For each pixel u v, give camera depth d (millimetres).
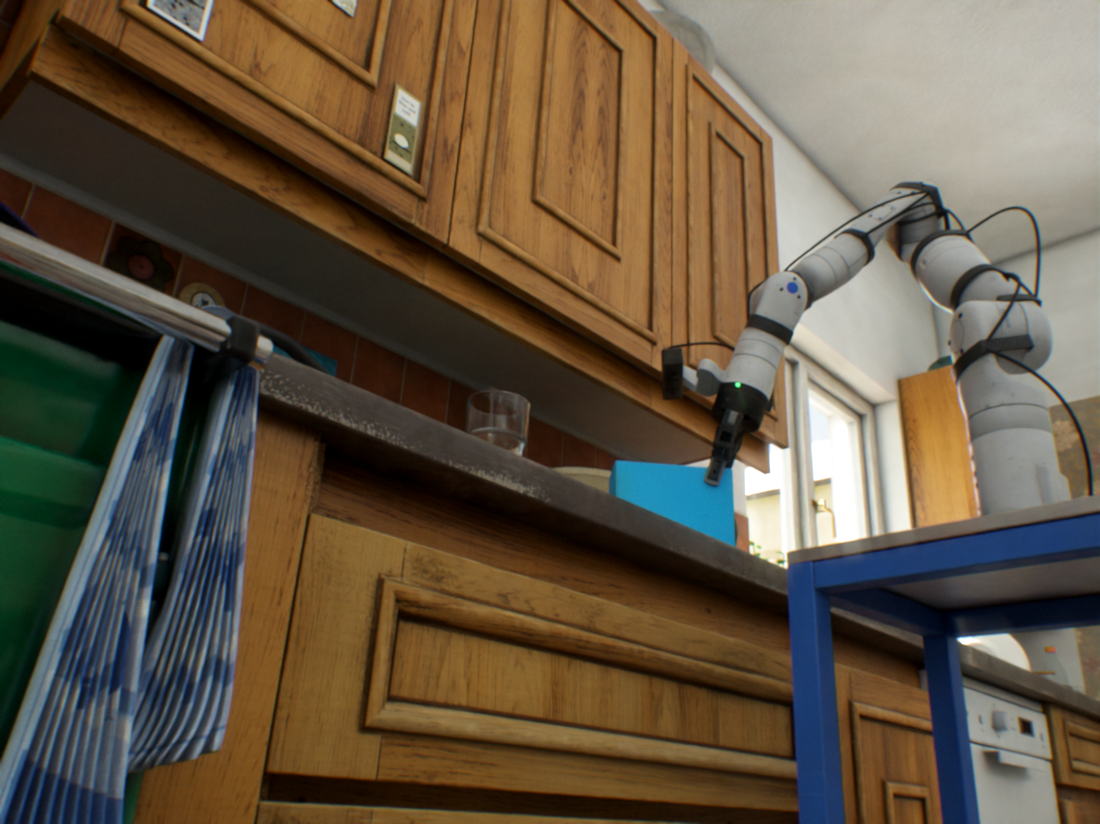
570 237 1600
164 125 1109
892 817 1341
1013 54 2966
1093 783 2143
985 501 1043
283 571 708
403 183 1314
